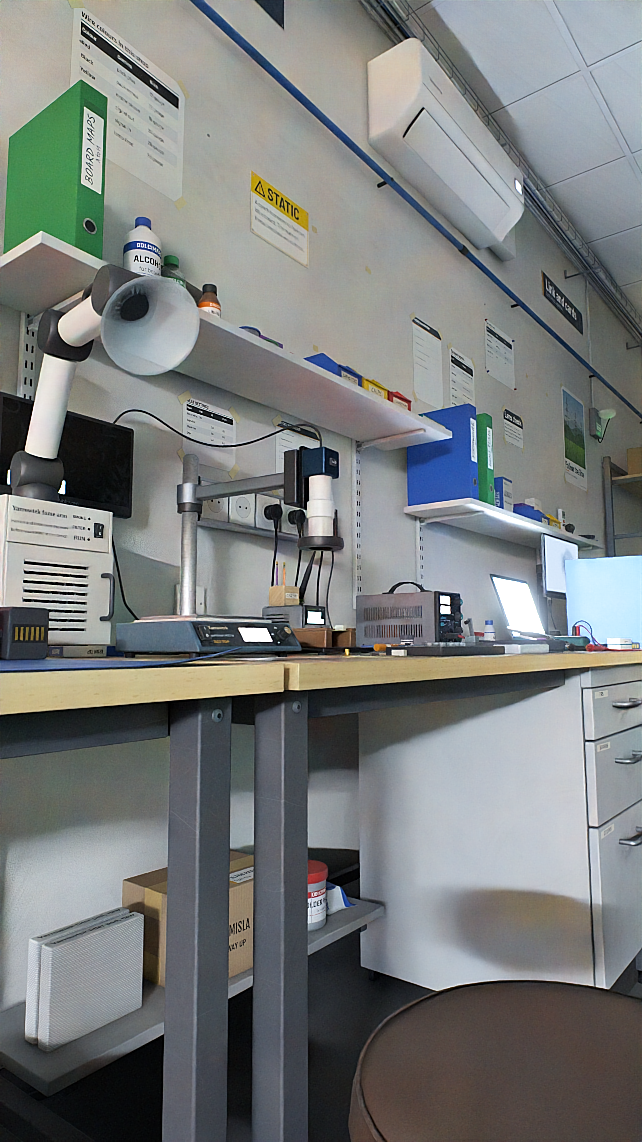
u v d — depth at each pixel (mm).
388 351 2384
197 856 609
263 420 1862
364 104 2377
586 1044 561
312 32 2168
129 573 1493
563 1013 604
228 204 1816
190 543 1448
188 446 1647
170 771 638
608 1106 489
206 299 1444
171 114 1681
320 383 1677
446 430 2095
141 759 1483
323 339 2098
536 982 670
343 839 2000
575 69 2683
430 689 1018
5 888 1239
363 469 2214
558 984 654
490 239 2944
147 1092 1259
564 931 1408
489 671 990
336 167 2218
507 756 1510
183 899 614
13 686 449
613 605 2509
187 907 610
